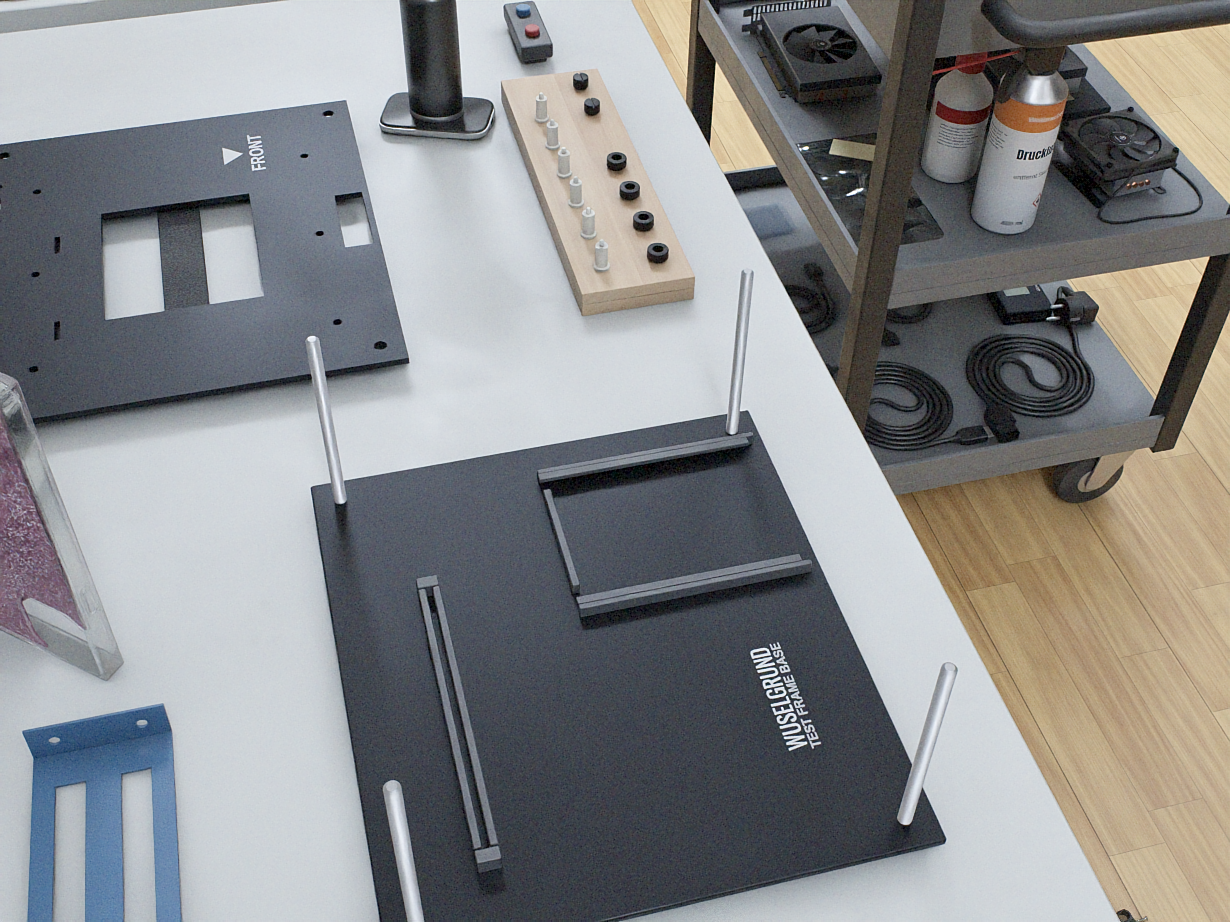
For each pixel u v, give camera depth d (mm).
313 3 1038
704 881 563
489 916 551
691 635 644
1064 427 1752
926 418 1751
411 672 628
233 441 737
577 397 762
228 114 940
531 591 660
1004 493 1881
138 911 562
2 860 576
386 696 620
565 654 636
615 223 839
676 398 762
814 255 1975
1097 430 1708
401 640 640
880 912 565
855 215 1556
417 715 613
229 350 765
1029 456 1710
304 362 759
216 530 696
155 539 691
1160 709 1654
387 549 676
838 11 1783
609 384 769
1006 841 587
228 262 835
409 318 804
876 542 696
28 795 596
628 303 808
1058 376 1815
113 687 633
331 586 660
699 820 581
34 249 821
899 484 1686
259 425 745
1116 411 1773
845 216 1554
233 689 633
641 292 805
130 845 581
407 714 614
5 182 864
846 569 684
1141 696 1666
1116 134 1579
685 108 951
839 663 634
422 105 914
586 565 671
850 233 1534
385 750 601
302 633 654
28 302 789
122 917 552
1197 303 1622
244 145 893
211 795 597
